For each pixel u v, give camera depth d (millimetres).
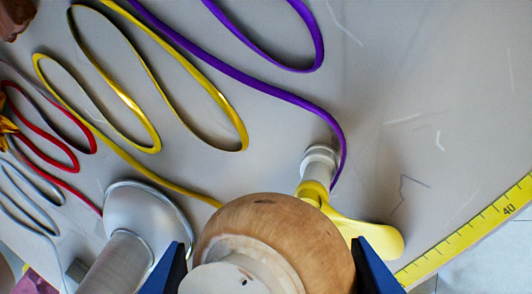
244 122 251
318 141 241
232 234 103
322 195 217
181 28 229
